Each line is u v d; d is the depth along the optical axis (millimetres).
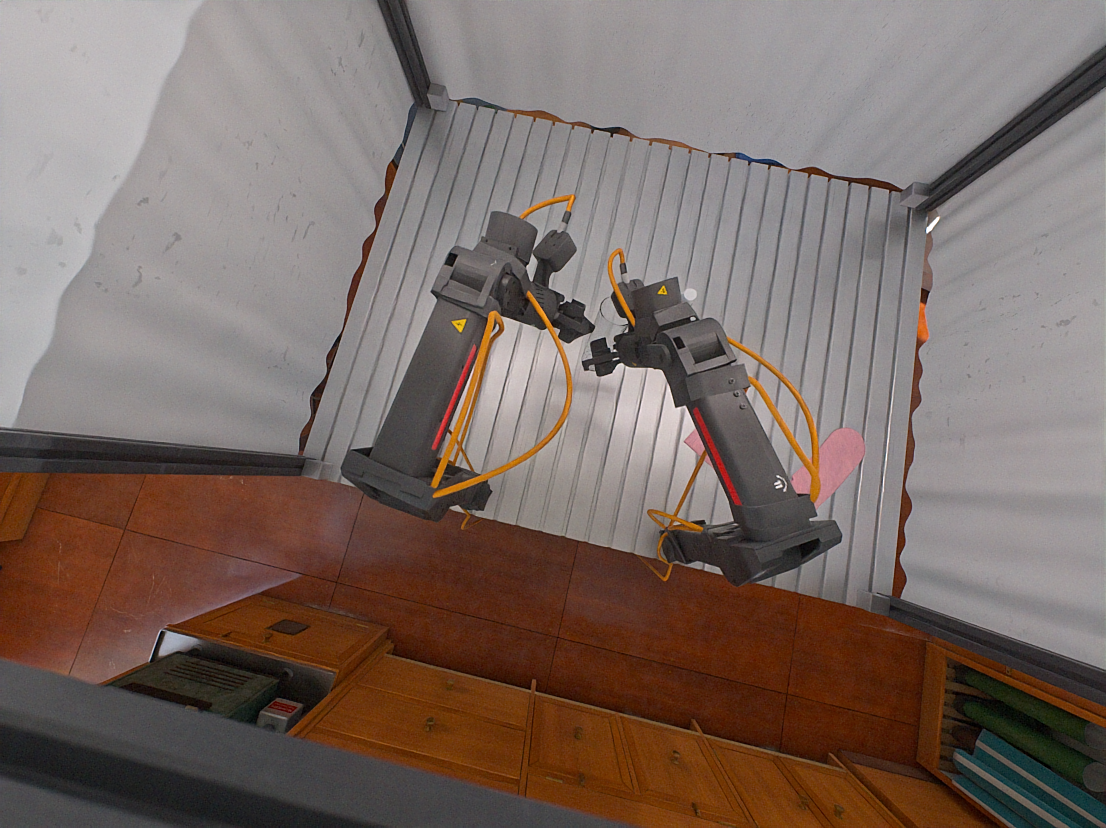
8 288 363
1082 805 1084
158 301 483
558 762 1122
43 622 1570
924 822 1198
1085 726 1127
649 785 1115
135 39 409
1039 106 664
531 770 1064
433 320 370
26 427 391
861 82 706
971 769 1304
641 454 802
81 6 365
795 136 839
